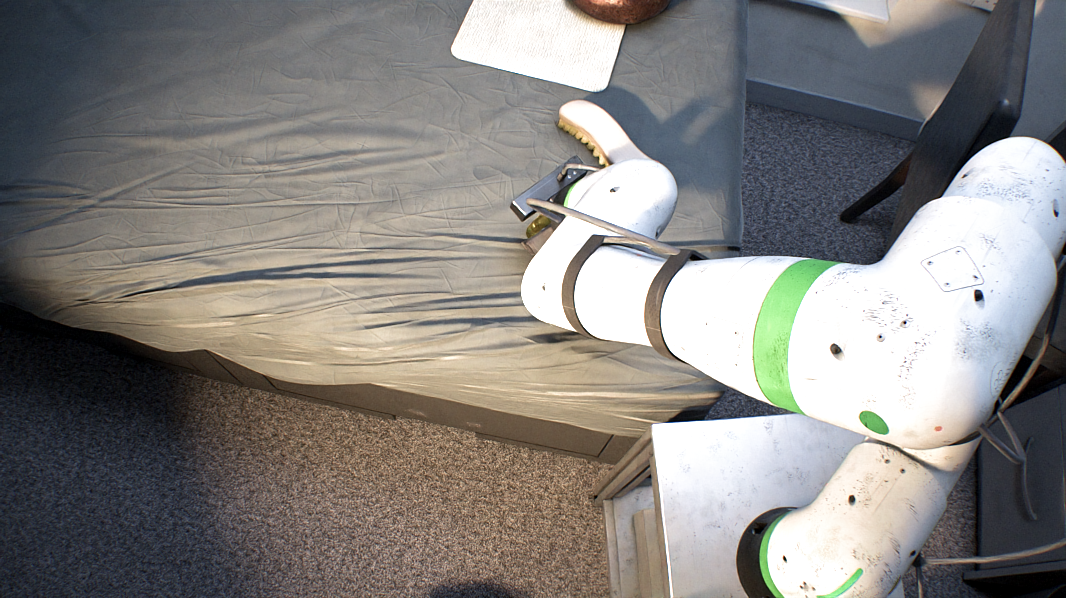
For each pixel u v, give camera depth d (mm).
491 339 1081
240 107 1239
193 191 1168
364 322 1093
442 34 1313
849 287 477
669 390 1064
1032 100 1675
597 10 1282
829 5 1671
